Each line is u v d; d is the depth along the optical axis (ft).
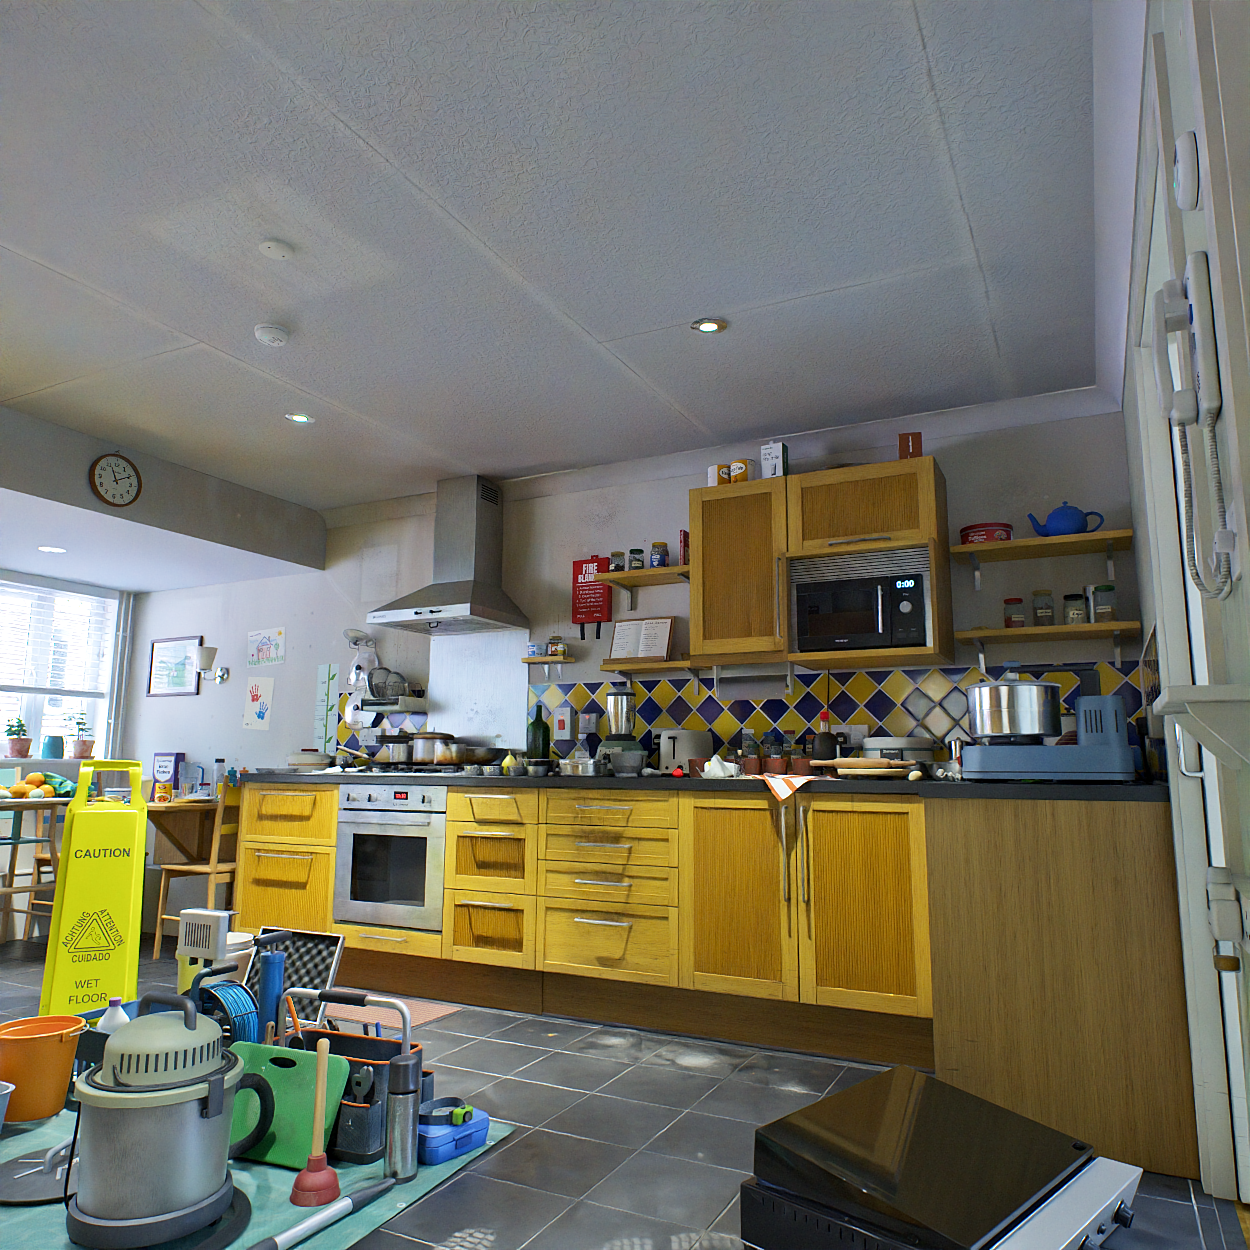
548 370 10.894
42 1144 7.586
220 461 14.228
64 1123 8.035
